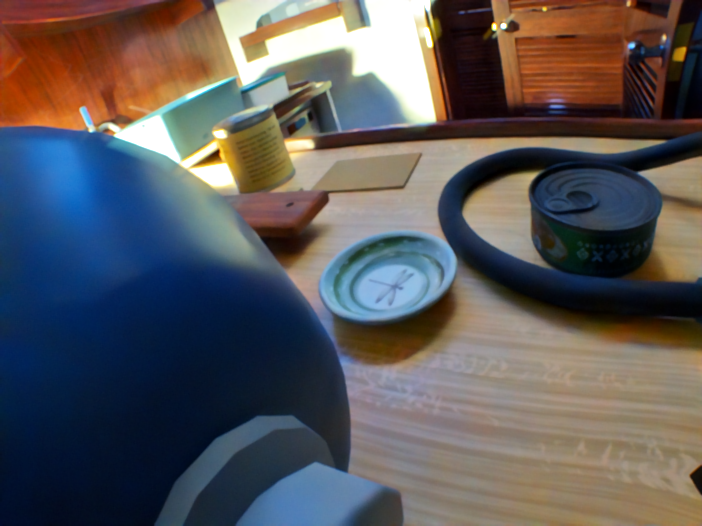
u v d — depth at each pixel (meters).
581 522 0.122
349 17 1.138
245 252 0.088
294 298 0.092
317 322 0.101
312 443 0.080
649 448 0.134
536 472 0.147
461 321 0.236
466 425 0.179
